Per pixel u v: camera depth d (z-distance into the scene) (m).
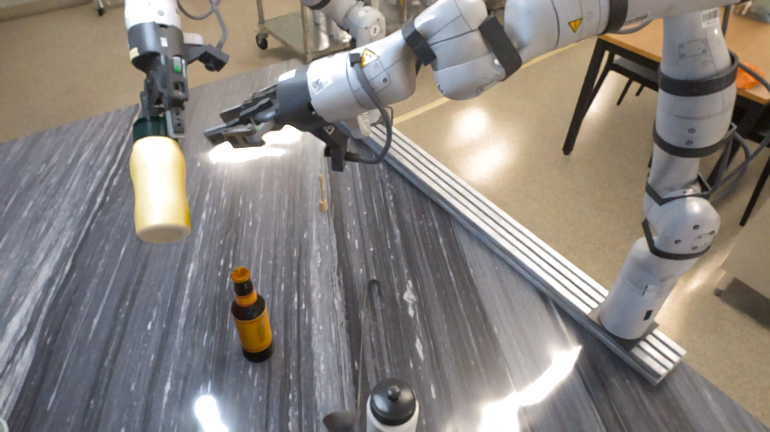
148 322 1.056
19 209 1.286
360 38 1.337
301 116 0.594
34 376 0.961
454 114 3.307
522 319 1.090
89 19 4.182
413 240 1.249
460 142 3.082
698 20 0.634
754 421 0.941
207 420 0.911
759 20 2.704
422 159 1.421
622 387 0.982
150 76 0.719
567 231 2.554
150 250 1.199
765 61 2.353
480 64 0.514
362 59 0.551
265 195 1.353
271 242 1.230
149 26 0.713
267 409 0.929
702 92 0.652
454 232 1.274
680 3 0.535
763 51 2.430
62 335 1.027
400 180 1.415
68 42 3.874
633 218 2.638
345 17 1.349
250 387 0.959
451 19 0.501
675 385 0.989
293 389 0.959
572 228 2.570
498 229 1.229
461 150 3.023
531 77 3.699
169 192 0.665
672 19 0.636
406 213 1.319
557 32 0.523
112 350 1.006
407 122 3.223
